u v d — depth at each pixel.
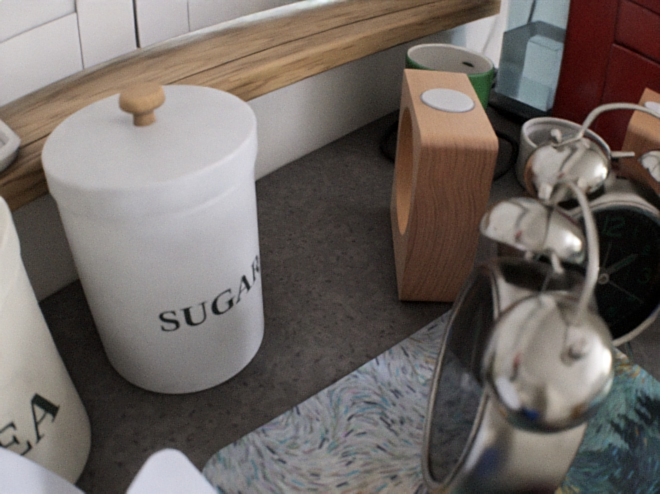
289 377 0.334
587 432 0.297
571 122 0.512
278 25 0.488
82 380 0.323
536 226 0.217
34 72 0.363
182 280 0.268
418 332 0.361
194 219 0.252
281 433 0.301
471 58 0.516
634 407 0.308
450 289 0.372
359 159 0.530
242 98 0.406
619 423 0.300
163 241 0.251
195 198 0.243
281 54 0.427
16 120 0.347
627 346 0.325
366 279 0.402
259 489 0.273
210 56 0.425
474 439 0.199
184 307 0.279
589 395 0.167
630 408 0.308
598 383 0.169
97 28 0.387
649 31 0.430
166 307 0.275
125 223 0.241
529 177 0.285
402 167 0.421
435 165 0.313
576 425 0.171
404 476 0.281
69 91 0.380
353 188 0.491
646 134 0.337
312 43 0.449
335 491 0.274
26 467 0.190
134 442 0.293
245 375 0.334
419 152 0.310
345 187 0.492
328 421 0.308
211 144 0.252
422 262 0.358
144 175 0.233
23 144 0.318
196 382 0.316
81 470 0.270
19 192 0.300
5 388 0.205
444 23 0.562
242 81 0.398
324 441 0.298
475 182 0.319
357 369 0.337
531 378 0.169
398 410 0.314
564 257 0.216
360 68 0.542
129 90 0.256
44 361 0.236
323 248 0.427
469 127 0.316
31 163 0.300
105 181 0.230
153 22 0.424
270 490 0.273
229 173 0.252
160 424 0.303
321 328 0.365
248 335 0.327
